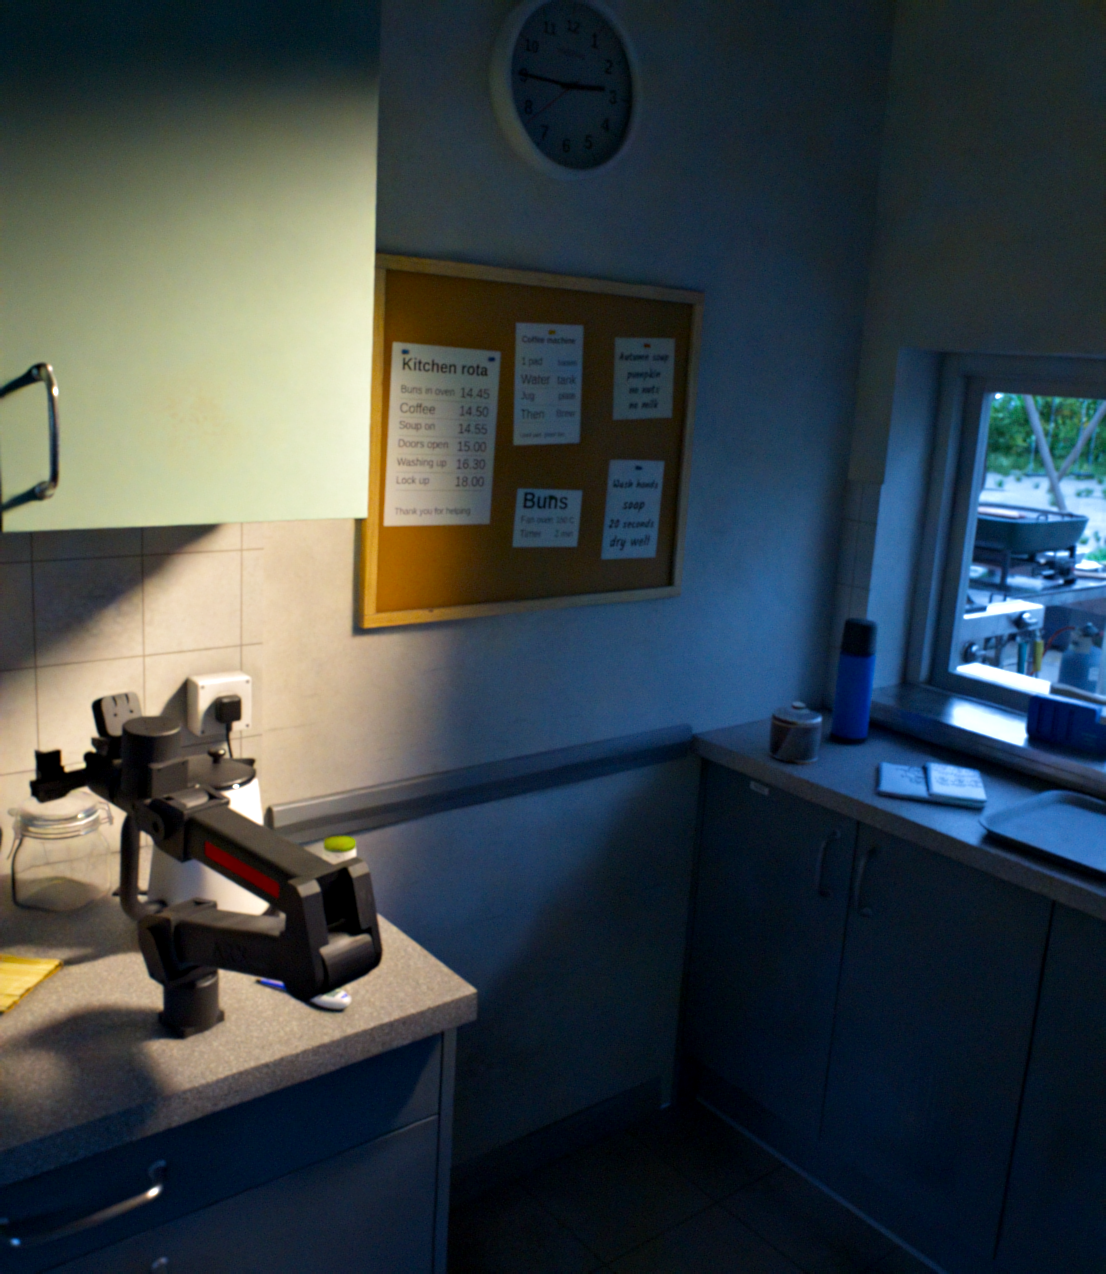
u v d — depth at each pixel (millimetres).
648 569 2315
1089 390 2424
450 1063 1478
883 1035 2211
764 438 2464
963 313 2400
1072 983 1901
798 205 2391
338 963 1118
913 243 2478
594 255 2093
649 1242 2269
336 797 1960
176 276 1320
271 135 1355
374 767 2016
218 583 1766
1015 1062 1994
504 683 2158
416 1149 1471
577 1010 2454
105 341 1286
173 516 1373
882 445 2584
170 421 1349
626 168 2099
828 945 2299
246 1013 1347
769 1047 2446
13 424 1244
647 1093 2636
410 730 2048
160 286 1311
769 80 2273
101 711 1321
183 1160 1264
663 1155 2528
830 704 2748
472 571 2051
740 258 2319
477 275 1927
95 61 1222
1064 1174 1937
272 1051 1277
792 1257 2250
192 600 1745
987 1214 2061
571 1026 2452
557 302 2050
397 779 2051
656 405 2241
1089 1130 1896
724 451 2397
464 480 2002
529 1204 2355
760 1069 2472
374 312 1824
